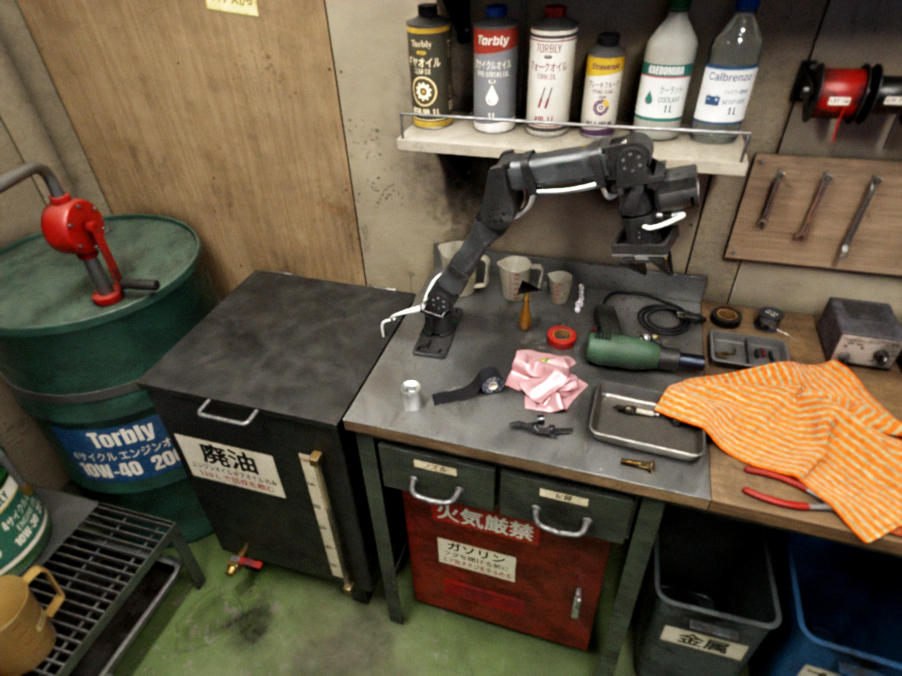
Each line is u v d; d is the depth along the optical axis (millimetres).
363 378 1321
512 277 1484
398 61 1312
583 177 1008
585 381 1223
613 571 1791
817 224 1239
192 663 1634
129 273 1556
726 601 1578
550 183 1042
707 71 1055
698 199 971
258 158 1580
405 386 1167
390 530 1712
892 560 1390
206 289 1657
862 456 1024
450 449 1117
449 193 1469
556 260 1475
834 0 1032
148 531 1629
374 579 1639
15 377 1488
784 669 1335
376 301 1560
